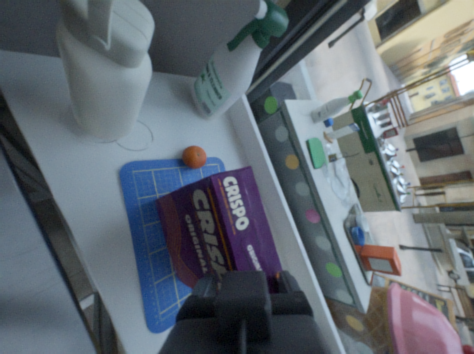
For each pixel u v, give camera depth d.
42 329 0.234
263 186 0.494
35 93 0.253
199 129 0.419
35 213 0.275
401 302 1.032
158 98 0.369
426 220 8.318
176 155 0.366
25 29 0.573
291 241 0.487
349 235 0.894
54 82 0.268
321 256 0.916
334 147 1.080
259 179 0.497
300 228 0.952
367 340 1.069
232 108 0.482
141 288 0.279
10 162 0.270
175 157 0.364
